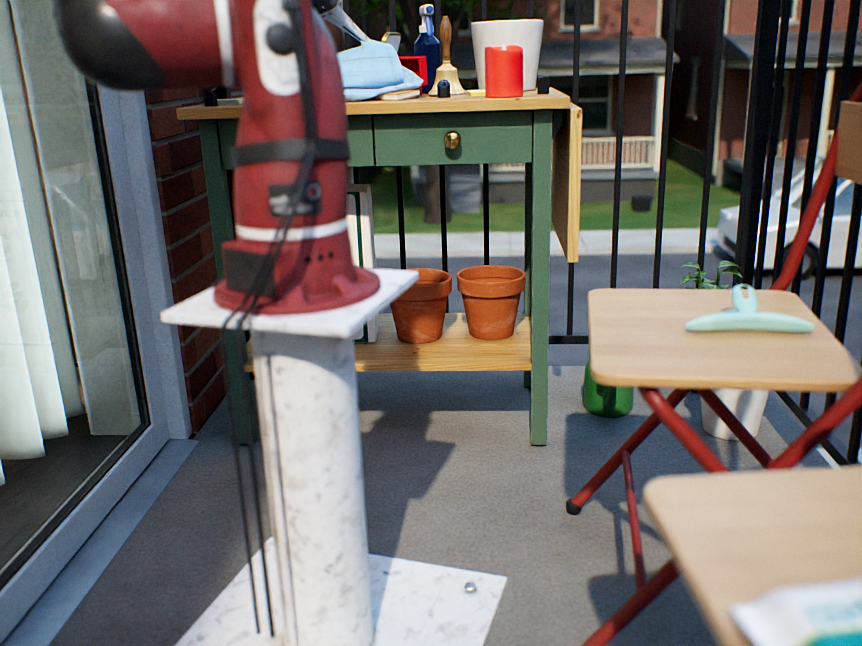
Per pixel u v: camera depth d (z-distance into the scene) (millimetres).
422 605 1252
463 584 1298
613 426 1851
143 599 1308
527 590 1298
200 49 913
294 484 1028
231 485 1651
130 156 1647
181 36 900
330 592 1081
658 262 2052
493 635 1200
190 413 1873
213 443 1836
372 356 1774
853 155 1171
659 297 1288
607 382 996
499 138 1560
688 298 1277
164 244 1736
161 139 1714
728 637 547
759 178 1955
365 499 1581
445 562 1377
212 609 1260
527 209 1922
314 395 989
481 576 1317
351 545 1080
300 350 967
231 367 1752
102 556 1421
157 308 1752
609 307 1249
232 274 962
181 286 1805
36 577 1300
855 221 1418
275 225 915
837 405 934
